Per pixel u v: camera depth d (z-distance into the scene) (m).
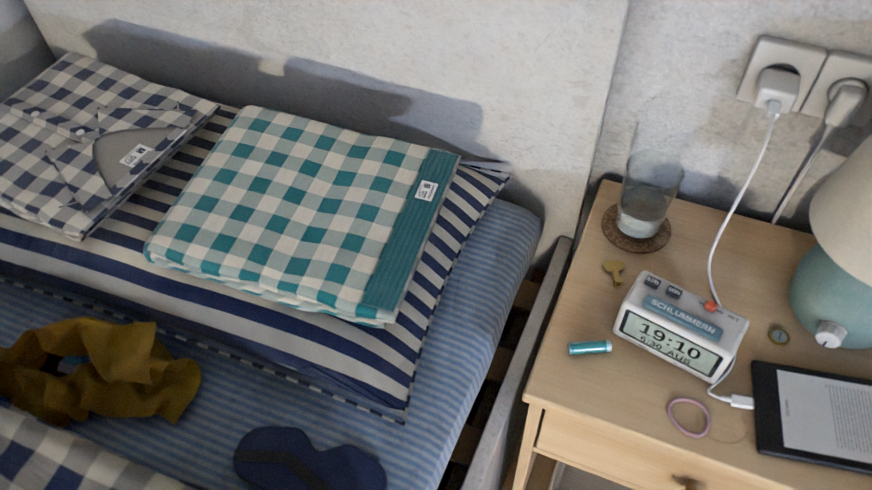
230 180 0.799
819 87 0.742
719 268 0.851
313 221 0.765
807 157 0.826
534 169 0.961
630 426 0.723
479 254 0.921
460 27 0.829
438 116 0.956
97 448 0.627
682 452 0.708
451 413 0.791
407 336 0.769
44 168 0.840
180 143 0.868
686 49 0.782
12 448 0.637
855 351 0.775
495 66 0.853
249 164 0.815
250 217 0.767
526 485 1.122
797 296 0.782
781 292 0.827
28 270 0.846
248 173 0.806
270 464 0.734
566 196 0.977
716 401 0.740
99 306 0.880
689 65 0.795
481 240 0.936
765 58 0.741
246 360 0.775
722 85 0.798
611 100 0.874
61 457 0.623
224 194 0.787
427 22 0.842
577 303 0.822
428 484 0.746
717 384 0.752
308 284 0.716
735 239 0.879
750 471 0.691
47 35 1.172
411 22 0.852
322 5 0.887
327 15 0.896
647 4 0.759
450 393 0.800
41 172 0.836
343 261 0.733
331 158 0.821
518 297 1.079
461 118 0.942
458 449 0.926
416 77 0.917
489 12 0.797
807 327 0.784
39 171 0.837
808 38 0.719
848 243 0.656
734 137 0.845
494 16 0.799
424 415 0.781
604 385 0.754
